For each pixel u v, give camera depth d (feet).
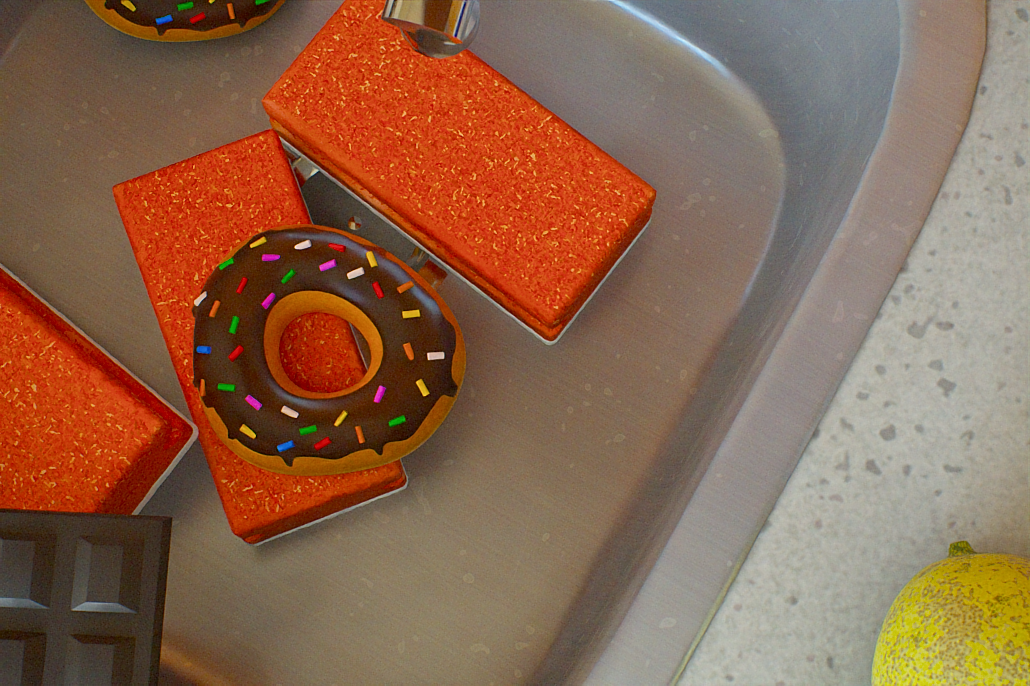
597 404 2.614
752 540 2.016
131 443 2.329
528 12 2.722
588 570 2.552
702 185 2.675
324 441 2.334
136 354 2.627
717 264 2.649
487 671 2.535
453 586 2.564
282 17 2.725
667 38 2.700
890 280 2.072
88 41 2.710
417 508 2.587
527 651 2.535
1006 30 2.137
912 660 1.816
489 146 2.534
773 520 2.026
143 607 1.991
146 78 2.704
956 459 2.040
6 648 1.969
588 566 2.554
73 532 2.006
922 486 2.034
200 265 2.505
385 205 2.609
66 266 2.650
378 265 2.386
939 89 2.116
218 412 2.357
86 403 2.342
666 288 2.646
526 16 2.721
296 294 2.399
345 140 2.534
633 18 2.705
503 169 2.529
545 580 2.561
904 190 2.092
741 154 2.678
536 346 2.632
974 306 2.074
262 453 2.356
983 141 2.111
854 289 2.070
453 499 2.589
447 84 2.551
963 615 1.804
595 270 2.509
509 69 2.709
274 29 2.722
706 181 2.675
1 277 2.471
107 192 2.672
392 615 2.556
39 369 2.356
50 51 2.702
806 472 2.036
